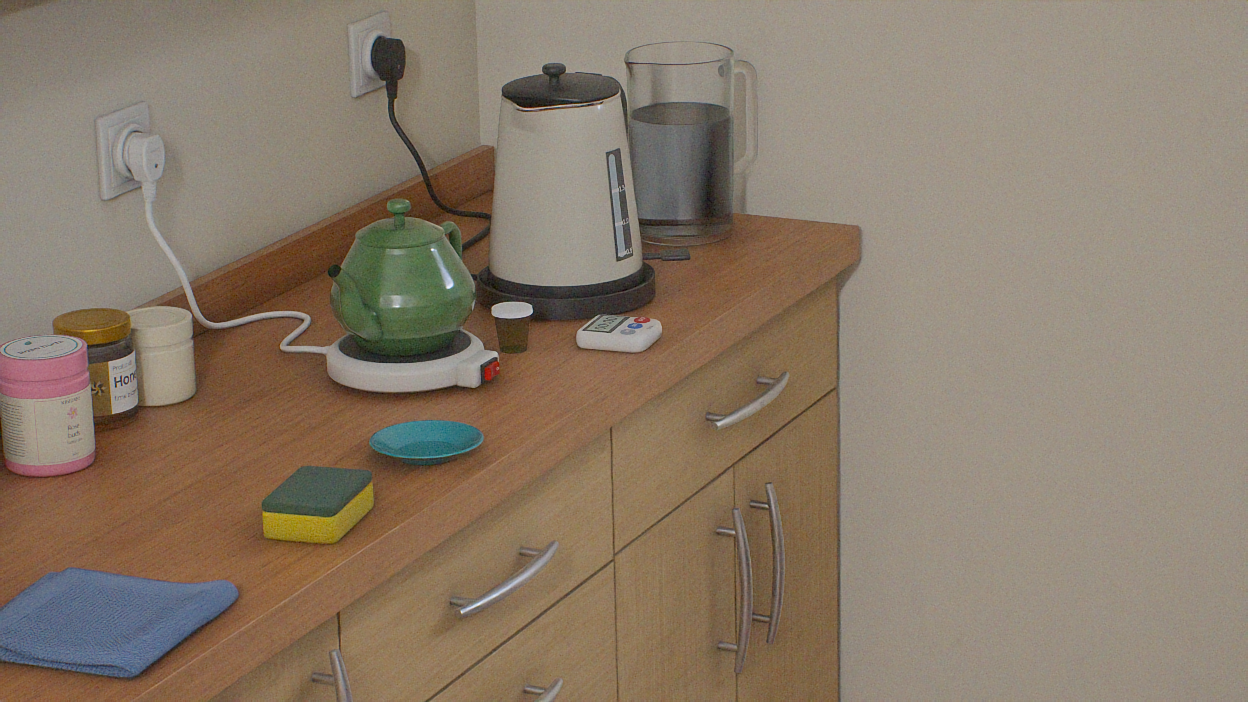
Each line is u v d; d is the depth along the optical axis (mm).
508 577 2837
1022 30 3324
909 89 3400
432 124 3549
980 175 3391
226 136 3172
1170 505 3401
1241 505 3365
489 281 3194
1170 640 3446
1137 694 3482
